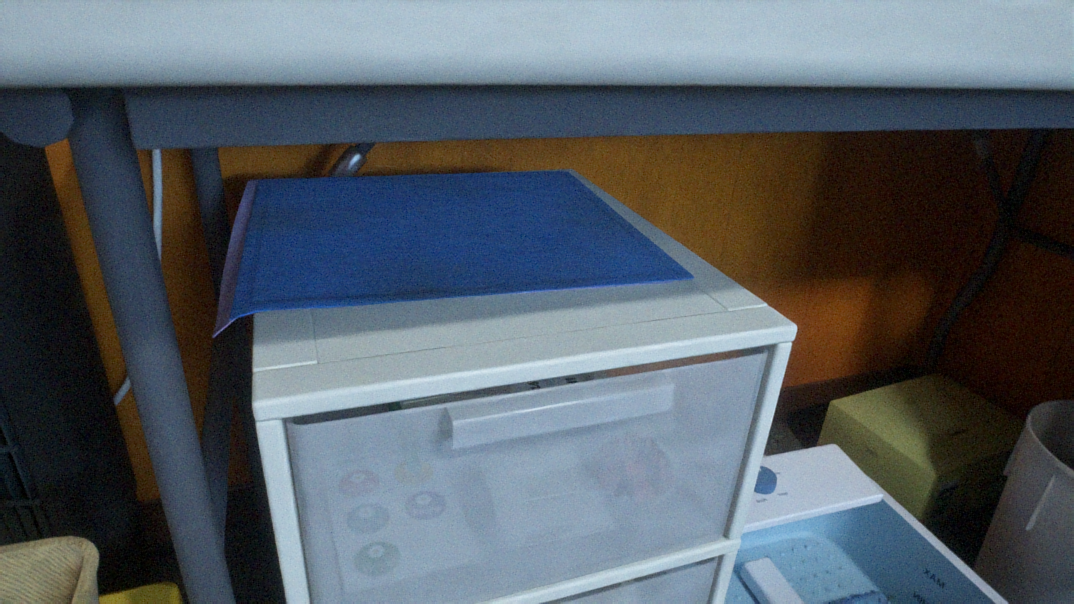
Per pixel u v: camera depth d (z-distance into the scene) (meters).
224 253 0.680
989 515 1.064
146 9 0.155
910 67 0.239
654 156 0.928
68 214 0.713
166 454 0.345
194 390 0.850
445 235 0.506
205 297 0.803
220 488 0.453
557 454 0.554
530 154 0.865
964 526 1.039
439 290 0.421
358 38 0.173
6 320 0.521
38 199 0.550
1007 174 1.117
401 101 0.241
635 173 0.930
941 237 1.206
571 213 0.569
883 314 1.245
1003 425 1.072
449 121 0.251
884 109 0.319
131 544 0.710
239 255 0.463
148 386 0.325
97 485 0.640
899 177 1.104
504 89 0.252
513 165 0.863
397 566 0.442
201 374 0.844
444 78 0.189
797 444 1.206
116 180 0.282
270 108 0.228
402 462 0.534
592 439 1.114
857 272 1.170
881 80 0.240
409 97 0.242
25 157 0.532
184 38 0.160
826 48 0.223
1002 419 1.087
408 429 0.555
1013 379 1.147
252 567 0.896
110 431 0.668
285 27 0.166
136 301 0.306
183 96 0.217
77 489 0.609
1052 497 0.754
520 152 0.859
